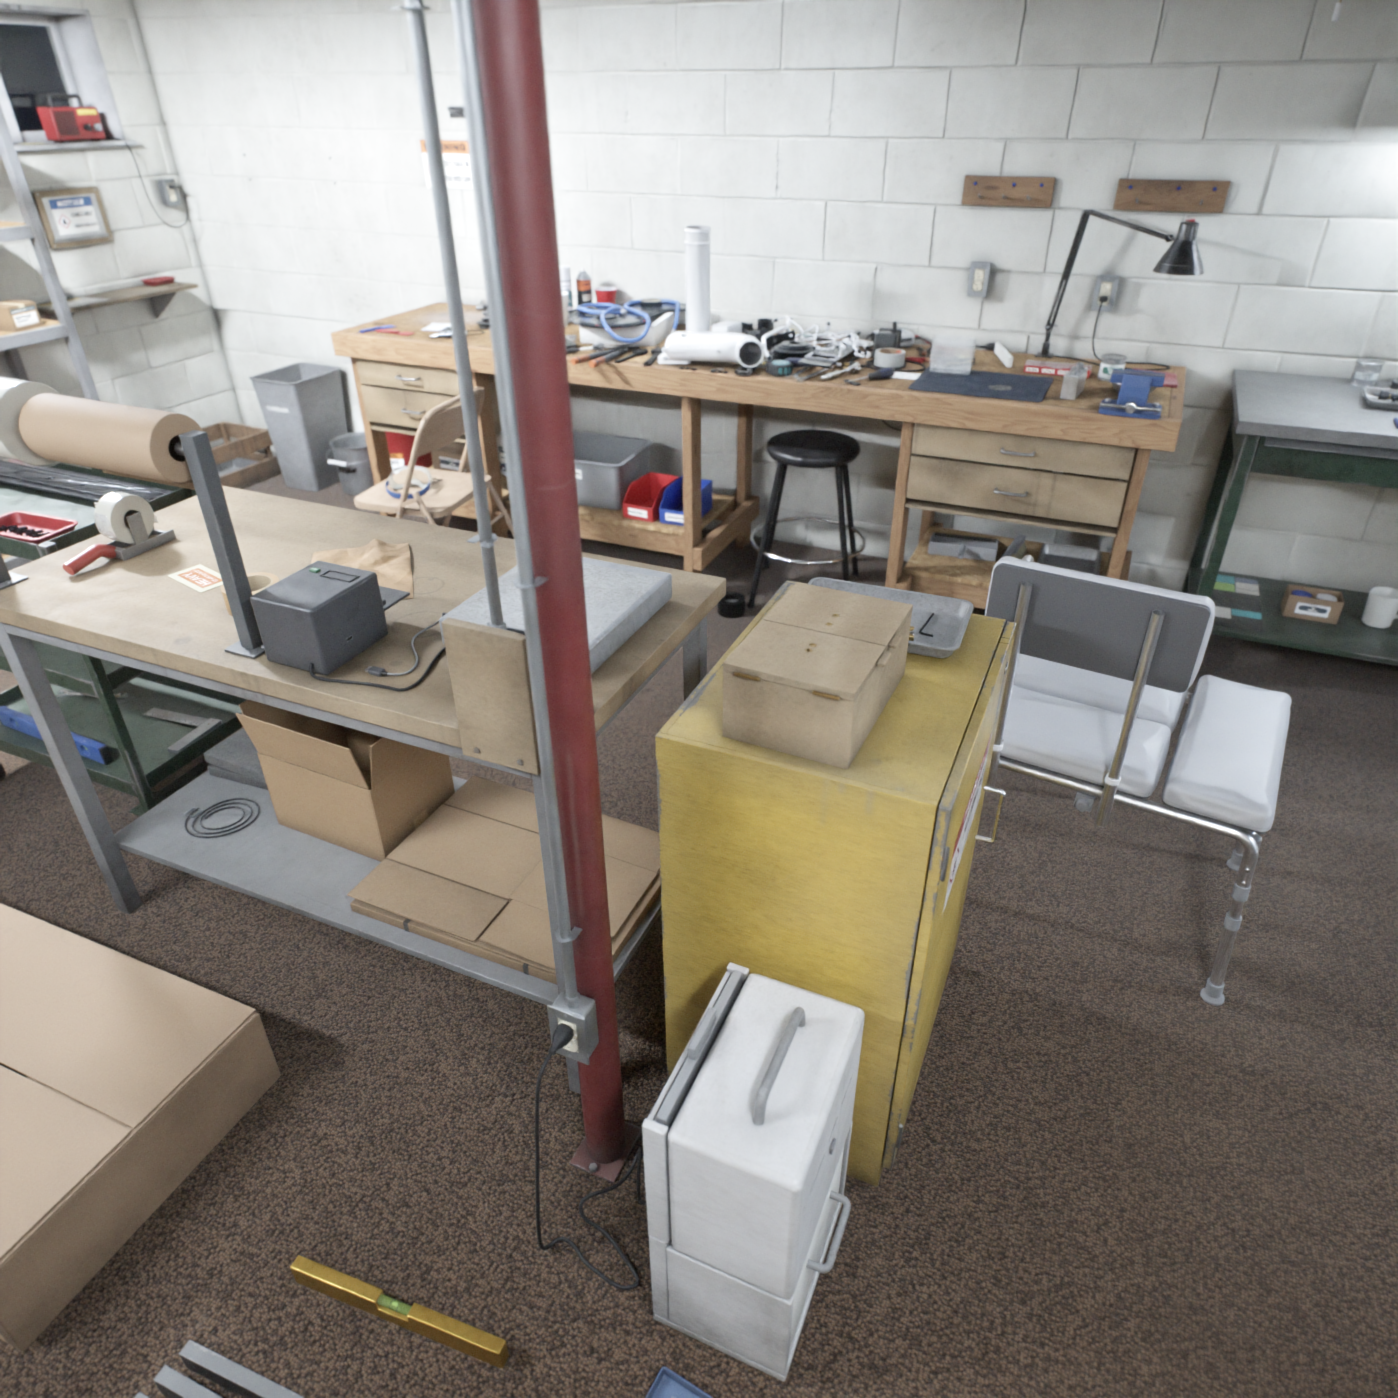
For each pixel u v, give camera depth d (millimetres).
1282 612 3312
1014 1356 1574
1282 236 3123
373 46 4026
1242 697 2274
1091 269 3378
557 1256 1708
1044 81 3176
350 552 2108
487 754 1517
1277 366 3300
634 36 3606
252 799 2483
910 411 3132
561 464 1136
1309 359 3255
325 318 4797
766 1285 1410
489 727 1485
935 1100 1965
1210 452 3506
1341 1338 1598
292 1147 1886
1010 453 3058
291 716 2361
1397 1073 2019
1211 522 3550
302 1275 1649
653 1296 1570
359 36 4030
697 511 3732
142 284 4673
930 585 3550
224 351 5165
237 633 1808
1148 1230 1744
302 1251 1719
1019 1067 2030
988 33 3173
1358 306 3133
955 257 3530
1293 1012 2150
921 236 3542
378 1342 1595
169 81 4499
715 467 4332
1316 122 2959
